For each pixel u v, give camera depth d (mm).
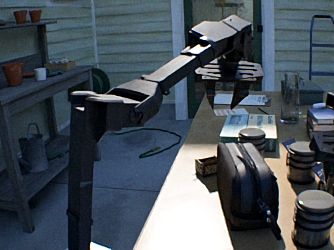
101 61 4051
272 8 3487
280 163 994
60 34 3185
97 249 799
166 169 2740
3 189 1976
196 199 825
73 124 459
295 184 859
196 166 971
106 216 2084
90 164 455
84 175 451
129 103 452
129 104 452
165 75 524
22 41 2568
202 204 800
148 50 3900
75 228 469
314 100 1611
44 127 2950
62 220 2035
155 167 2787
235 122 1246
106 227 1963
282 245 620
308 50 3534
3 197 1875
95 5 3868
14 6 2410
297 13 3453
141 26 3841
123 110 444
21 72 2025
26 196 1895
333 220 599
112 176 2650
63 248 1752
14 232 1881
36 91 1999
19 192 1801
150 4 3750
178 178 943
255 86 3789
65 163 2374
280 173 929
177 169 1000
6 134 1704
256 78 716
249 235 665
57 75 2331
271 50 3619
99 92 3319
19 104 1825
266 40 3599
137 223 2001
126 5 3807
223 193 759
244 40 629
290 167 870
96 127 447
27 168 2177
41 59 2788
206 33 593
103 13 3878
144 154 3041
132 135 3589
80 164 446
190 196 841
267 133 1109
